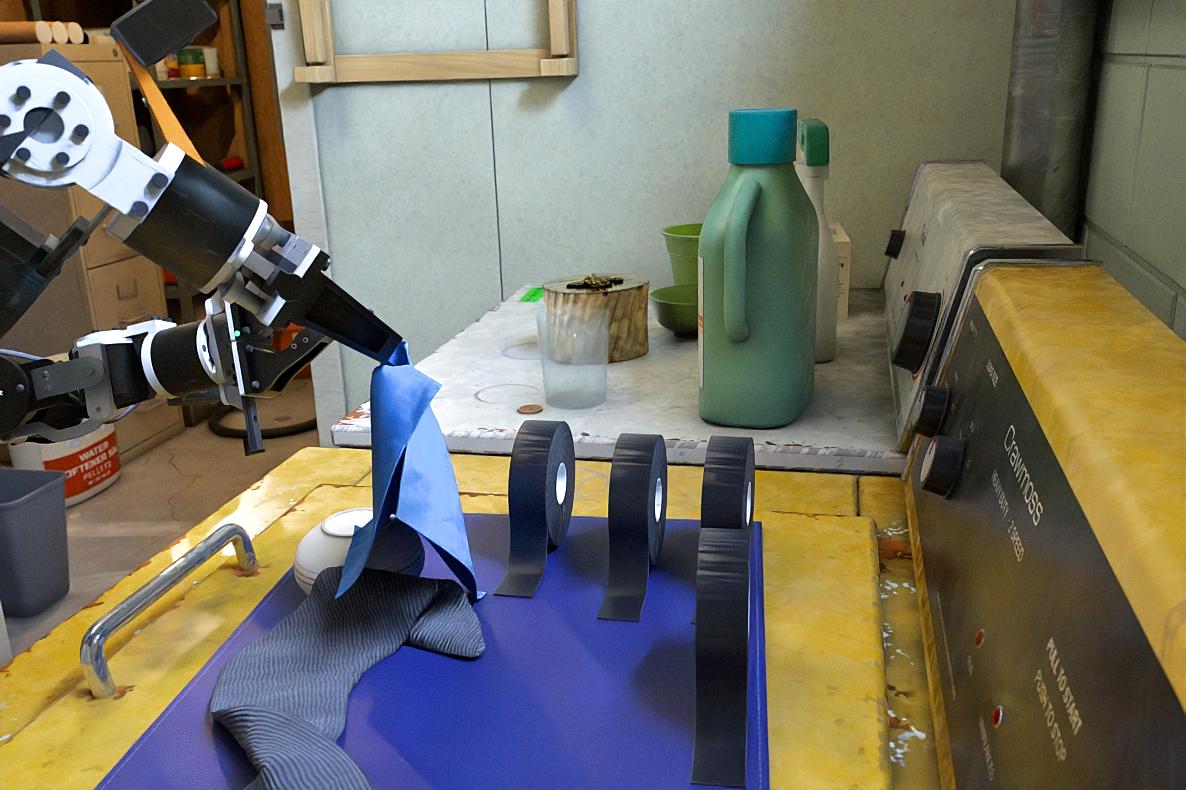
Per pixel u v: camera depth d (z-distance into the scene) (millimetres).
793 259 957
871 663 589
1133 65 1227
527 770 504
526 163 1689
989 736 468
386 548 649
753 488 715
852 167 1580
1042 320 646
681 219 1660
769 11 1543
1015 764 426
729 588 517
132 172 499
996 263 802
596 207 1685
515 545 700
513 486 691
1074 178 1407
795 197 975
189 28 508
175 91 4802
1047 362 570
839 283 1382
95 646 581
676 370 1194
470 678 580
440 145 1713
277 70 1726
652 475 666
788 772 504
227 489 3362
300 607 634
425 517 581
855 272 1624
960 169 1408
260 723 509
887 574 719
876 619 635
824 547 727
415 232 1767
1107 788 338
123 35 498
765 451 957
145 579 750
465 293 1779
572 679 576
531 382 1169
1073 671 393
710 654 516
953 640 574
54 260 514
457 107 1688
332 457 968
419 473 583
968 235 949
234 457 3635
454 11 1644
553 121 1660
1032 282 747
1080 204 1459
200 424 3983
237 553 720
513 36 1635
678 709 546
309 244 539
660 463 699
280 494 889
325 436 1910
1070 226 1427
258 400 4243
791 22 1540
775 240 944
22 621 2607
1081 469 448
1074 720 379
